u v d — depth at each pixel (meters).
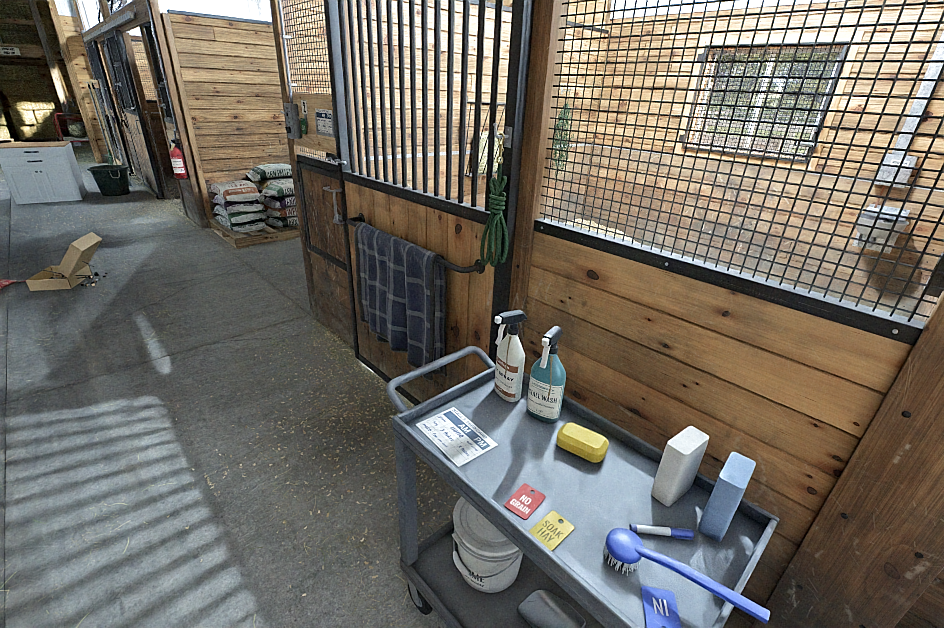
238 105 5.284
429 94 3.554
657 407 1.462
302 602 1.566
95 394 2.548
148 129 6.416
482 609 1.391
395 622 1.521
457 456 1.145
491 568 1.365
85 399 2.504
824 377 1.086
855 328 1.013
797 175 3.905
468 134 3.970
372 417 2.477
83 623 1.466
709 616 0.809
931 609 1.050
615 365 1.538
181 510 1.882
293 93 2.705
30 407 2.421
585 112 4.993
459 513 1.427
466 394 1.386
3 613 1.478
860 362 1.024
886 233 3.342
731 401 1.274
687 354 1.333
